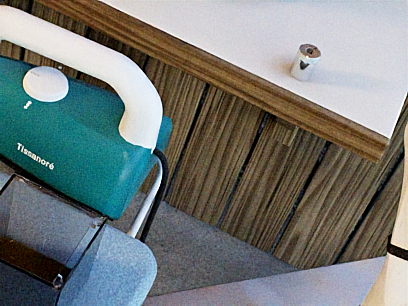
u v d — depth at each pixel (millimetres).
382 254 1853
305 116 1023
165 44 1033
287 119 1035
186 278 1946
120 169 839
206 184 1914
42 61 1868
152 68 1774
